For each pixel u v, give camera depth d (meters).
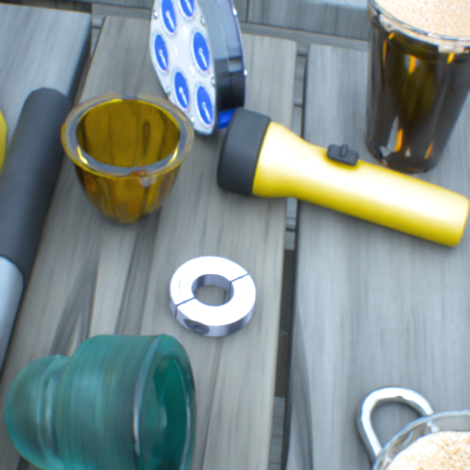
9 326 0.599
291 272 0.720
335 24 0.983
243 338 0.636
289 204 1.732
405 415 0.608
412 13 0.692
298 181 0.695
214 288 0.661
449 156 0.770
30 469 0.559
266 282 0.668
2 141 0.727
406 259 0.694
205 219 0.701
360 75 0.825
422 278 0.684
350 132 0.776
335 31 0.988
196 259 0.661
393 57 0.691
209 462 0.575
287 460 0.582
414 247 0.702
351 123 0.783
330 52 0.842
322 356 0.633
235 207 0.711
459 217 0.685
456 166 0.763
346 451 0.588
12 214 0.638
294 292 0.673
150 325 0.636
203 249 0.682
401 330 0.652
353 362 0.632
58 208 0.694
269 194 0.703
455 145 0.779
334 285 0.672
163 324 0.637
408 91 0.701
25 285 0.629
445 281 0.684
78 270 0.659
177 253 0.678
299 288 0.668
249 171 0.690
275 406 1.458
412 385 0.624
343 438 0.594
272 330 0.643
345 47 2.047
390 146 0.739
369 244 0.700
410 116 0.714
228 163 0.691
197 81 0.730
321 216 0.713
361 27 0.982
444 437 0.463
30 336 0.620
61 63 0.799
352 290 0.671
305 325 0.648
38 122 0.697
